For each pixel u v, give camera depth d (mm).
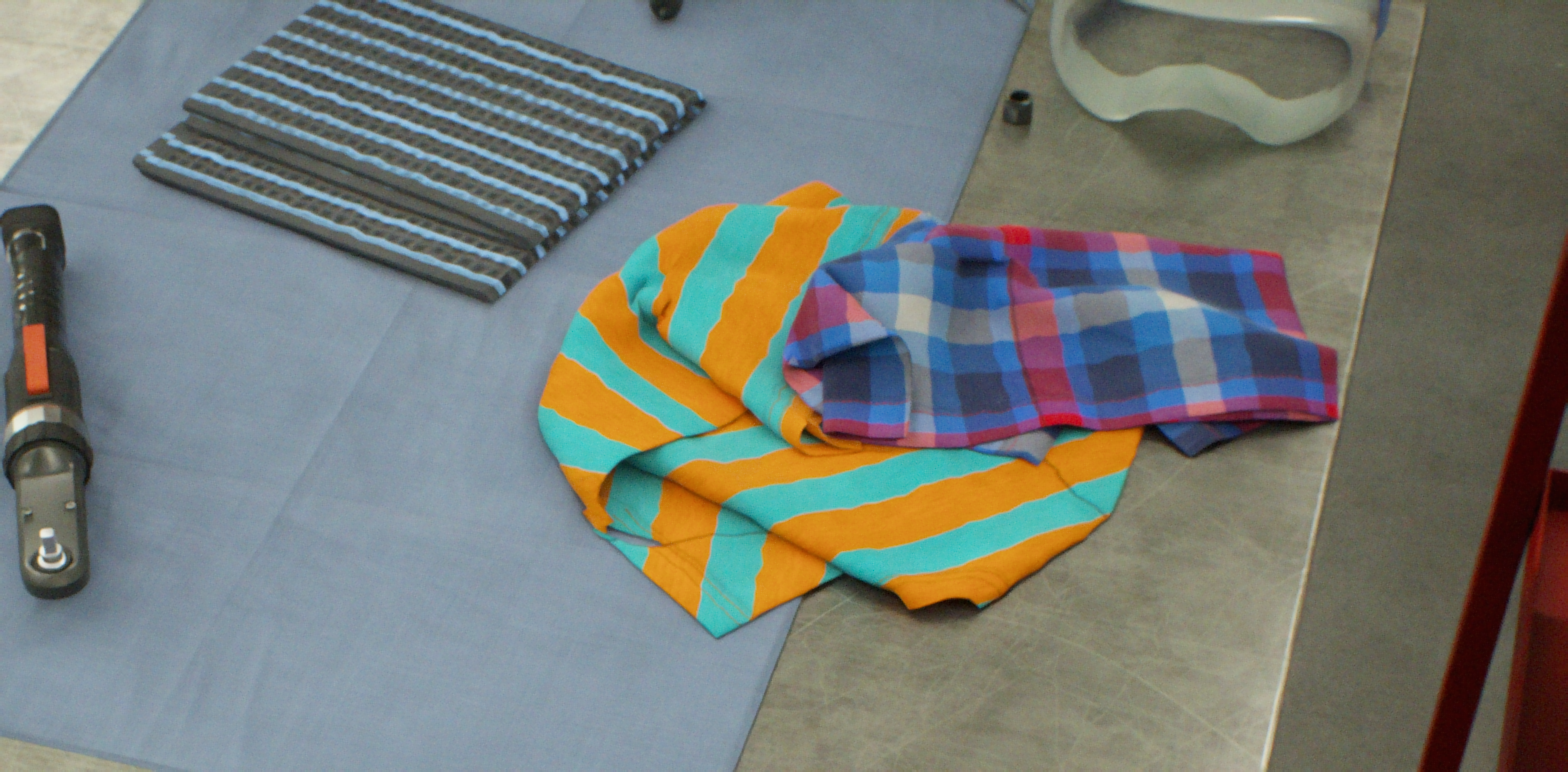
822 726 1099
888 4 1459
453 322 1285
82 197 1367
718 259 1274
